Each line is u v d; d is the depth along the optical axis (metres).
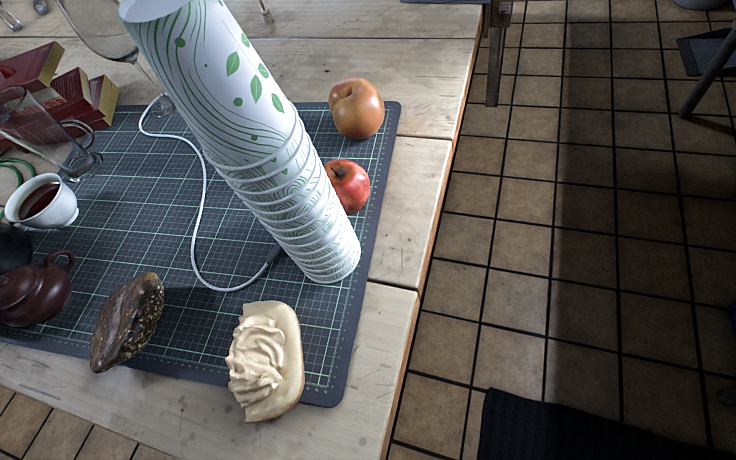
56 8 1.072
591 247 1.310
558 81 1.735
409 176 0.537
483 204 1.476
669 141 1.468
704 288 1.178
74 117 0.699
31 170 0.697
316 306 0.458
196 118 0.249
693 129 1.475
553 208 1.416
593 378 1.109
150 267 0.535
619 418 1.049
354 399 0.399
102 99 0.719
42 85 0.634
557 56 1.819
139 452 1.237
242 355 0.390
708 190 1.338
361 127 0.538
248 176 0.291
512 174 1.523
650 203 1.353
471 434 1.094
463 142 1.654
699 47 1.678
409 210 0.508
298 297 0.469
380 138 0.581
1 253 0.535
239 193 0.330
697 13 1.794
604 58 1.756
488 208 1.463
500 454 1.051
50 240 0.599
